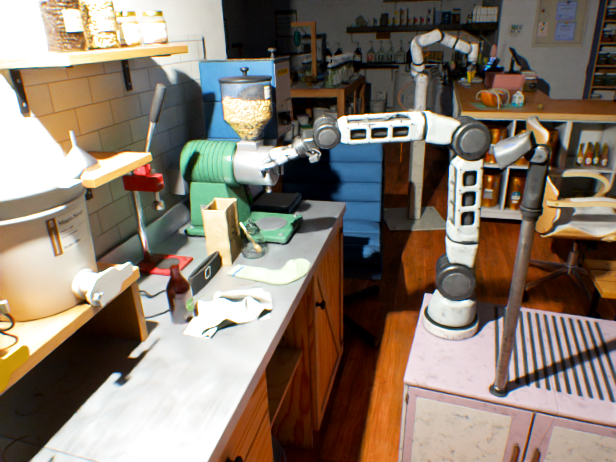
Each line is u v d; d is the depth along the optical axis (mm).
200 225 1707
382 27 8036
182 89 1750
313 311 1608
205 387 971
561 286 2978
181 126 1765
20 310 851
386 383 2220
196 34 1817
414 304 2848
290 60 8967
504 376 1264
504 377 1266
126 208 1476
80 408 922
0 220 772
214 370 1020
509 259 3349
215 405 922
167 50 1280
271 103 1534
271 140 1820
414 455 1466
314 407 1791
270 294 1310
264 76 1504
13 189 790
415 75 3675
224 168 1576
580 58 5229
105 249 1392
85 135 1272
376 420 2010
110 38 1139
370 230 2567
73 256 883
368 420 2011
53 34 999
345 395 2156
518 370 1377
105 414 906
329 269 1847
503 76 4545
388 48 8425
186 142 1811
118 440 846
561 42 5207
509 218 3732
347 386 2211
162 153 1653
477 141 1285
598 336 1513
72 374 1018
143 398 945
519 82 4529
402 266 3307
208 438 846
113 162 1164
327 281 1826
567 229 2533
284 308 1241
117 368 1034
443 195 4665
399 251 3530
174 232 1743
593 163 3495
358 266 2266
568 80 5352
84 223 910
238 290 1241
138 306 1089
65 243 860
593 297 2424
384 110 8394
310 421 1811
